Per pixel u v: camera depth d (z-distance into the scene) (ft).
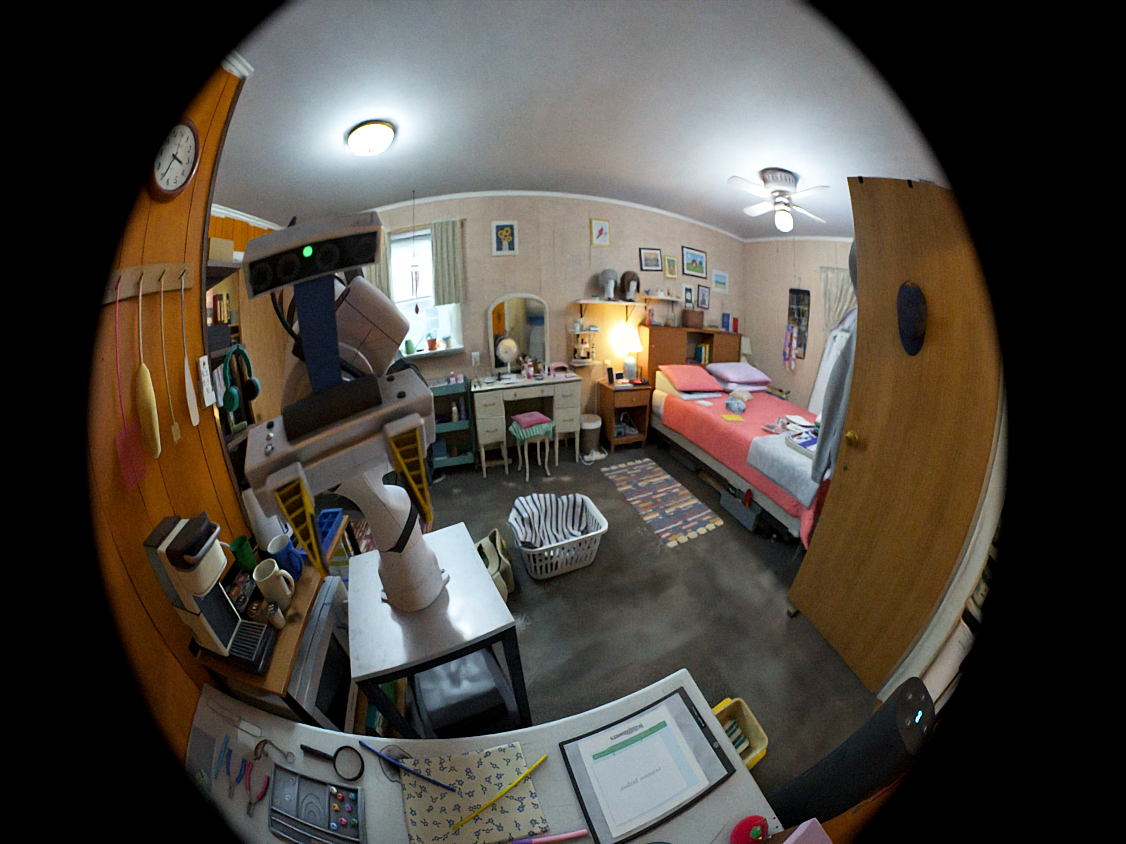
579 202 8.273
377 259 0.476
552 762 1.079
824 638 2.975
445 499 8.039
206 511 1.363
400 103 2.678
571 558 5.497
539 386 8.511
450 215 7.493
